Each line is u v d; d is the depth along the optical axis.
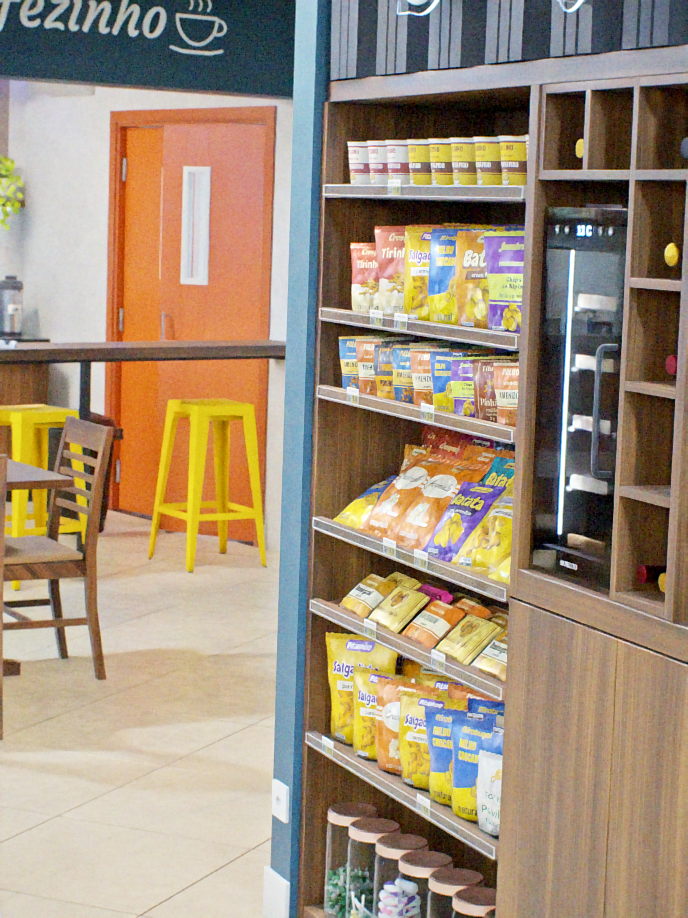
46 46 9.004
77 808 5.859
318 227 4.731
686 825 3.403
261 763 6.400
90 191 11.567
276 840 4.971
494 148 4.069
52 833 5.620
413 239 4.377
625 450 3.580
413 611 4.478
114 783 6.124
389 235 4.482
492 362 4.084
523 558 3.909
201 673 7.603
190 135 10.538
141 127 11.207
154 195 11.137
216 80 9.560
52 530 7.687
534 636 3.853
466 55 4.066
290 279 4.831
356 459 4.806
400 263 4.445
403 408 4.346
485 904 4.187
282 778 4.930
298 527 4.814
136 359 9.619
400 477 4.641
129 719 6.890
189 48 9.451
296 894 4.913
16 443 9.090
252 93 9.691
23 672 7.522
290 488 4.854
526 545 3.908
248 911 5.051
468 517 4.283
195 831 5.682
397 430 4.840
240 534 10.592
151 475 11.288
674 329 3.591
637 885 3.543
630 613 3.548
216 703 7.152
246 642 8.172
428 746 4.321
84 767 6.286
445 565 4.183
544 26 3.836
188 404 9.739
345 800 4.902
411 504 4.466
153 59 9.341
